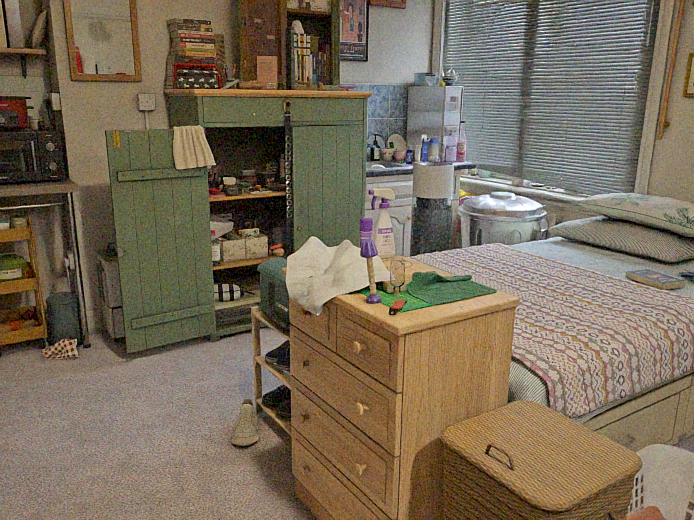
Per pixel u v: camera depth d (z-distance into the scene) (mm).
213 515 1994
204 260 3218
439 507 1676
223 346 3341
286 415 2436
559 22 4027
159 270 3078
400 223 4182
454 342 1549
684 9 3120
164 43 3351
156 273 3072
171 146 2971
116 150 2817
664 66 3232
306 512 2013
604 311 2201
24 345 3323
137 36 3244
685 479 1938
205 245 3202
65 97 3146
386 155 4437
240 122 3177
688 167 3218
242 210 3778
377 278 1664
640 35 3356
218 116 3103
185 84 3153
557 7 3768
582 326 2029
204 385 2889
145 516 1985
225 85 3562
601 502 1303
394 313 1483
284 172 3695
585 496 1245
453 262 2840
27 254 3488
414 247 3678
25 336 3129
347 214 3679
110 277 3237
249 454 2336
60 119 3234
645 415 2155
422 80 4508
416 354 1484
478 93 4438
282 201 3943
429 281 1693
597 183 3708
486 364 1640
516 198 3740
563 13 3739
